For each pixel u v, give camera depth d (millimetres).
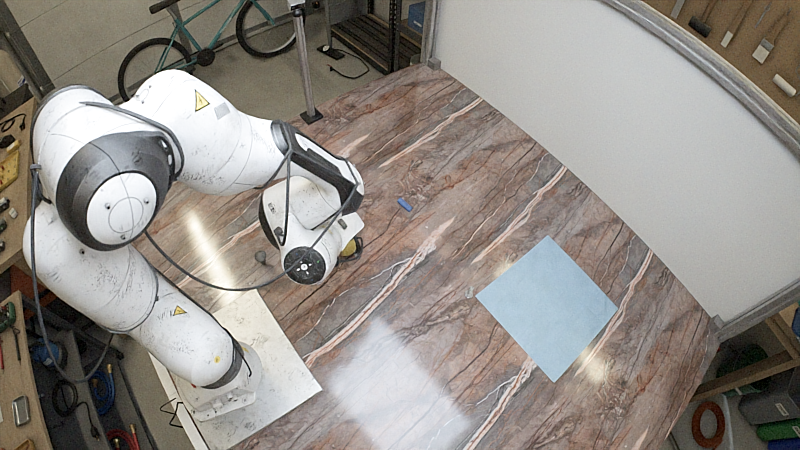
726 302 843
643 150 905
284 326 899
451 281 976
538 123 1198
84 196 229
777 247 640
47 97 271
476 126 1273
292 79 2760
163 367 822
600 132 1005
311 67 2843
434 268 994
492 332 907
